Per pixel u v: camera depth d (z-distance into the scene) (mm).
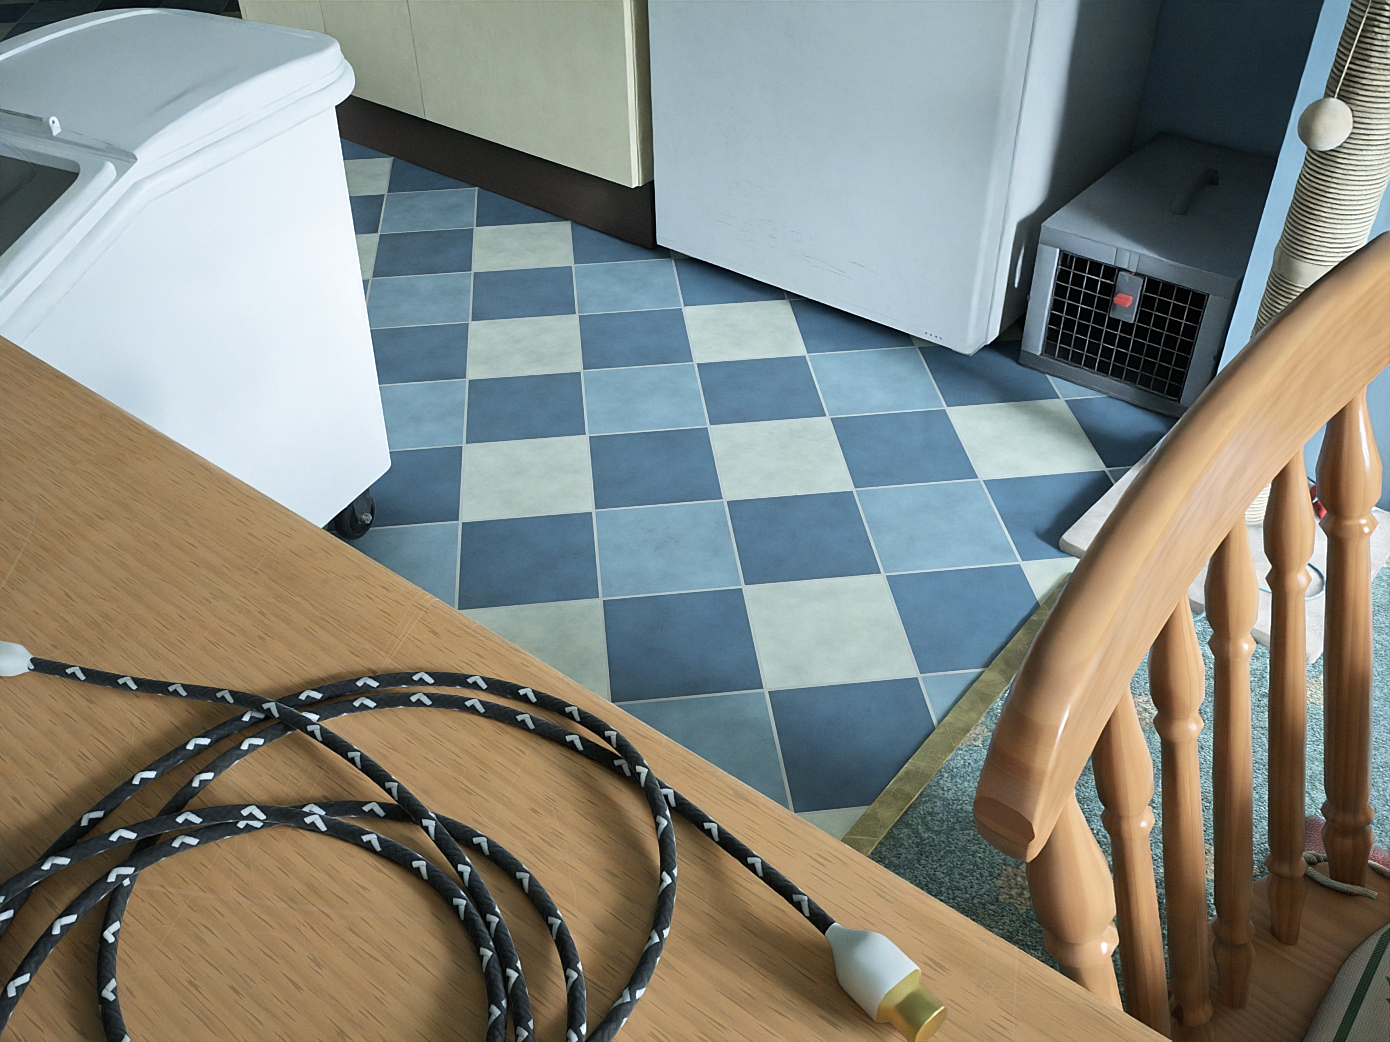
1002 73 1861
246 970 304
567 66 2394
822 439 2048
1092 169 2280
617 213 2582
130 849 332
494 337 2316
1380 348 682
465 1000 297
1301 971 805
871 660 1656
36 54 1453
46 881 324
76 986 301
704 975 301
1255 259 1810
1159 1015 630
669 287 2453
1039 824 421
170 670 383
